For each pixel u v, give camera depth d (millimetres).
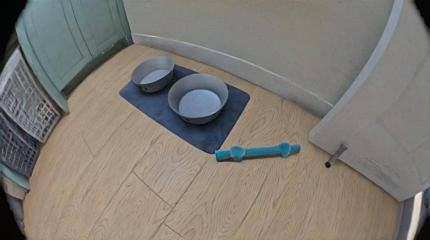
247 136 454
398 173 193
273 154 422
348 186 344
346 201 314
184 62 667
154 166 387
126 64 680
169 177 373
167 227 294
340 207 306
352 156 341
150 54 726
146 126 461
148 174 372
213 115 432
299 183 368
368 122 234
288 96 533
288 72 466
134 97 528
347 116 276
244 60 539
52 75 356
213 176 382
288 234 284
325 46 311
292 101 538
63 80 451
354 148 317
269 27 378
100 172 352
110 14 531
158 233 280
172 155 410
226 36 492
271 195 353
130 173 367
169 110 495
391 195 259
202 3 415
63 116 467
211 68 641
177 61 673
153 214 309
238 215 324
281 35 377
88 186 315
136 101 516
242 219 317
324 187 354
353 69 291
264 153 392
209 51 583
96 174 345
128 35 756
